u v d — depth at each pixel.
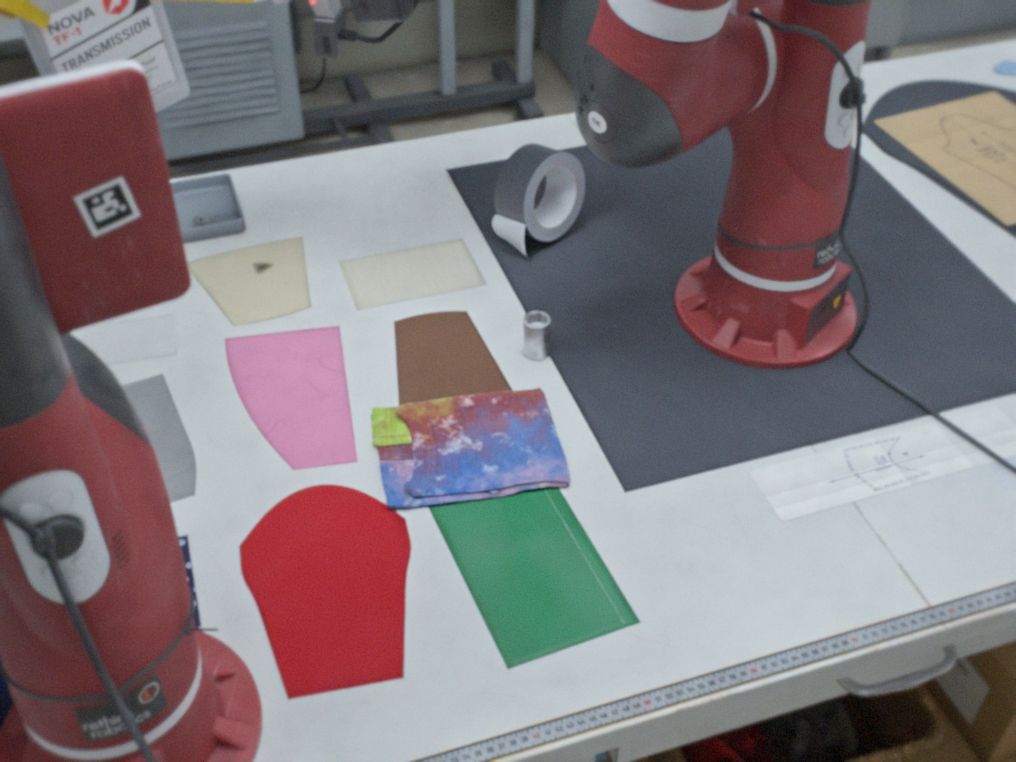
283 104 3.114
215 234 1.475
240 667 1.005
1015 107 1.738
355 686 1.005
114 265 0.710
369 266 1.441
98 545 0.760
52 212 0.669
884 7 3.550
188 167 2.985
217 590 1.079
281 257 1.453
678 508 1.158
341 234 1.491
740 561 1.110
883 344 1.342
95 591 0.773
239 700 0.982
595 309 1.383
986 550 1.123
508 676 1.015
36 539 0.712
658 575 1.097
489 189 1.566
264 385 1.282
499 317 1.372
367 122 3.333
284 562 1.103
